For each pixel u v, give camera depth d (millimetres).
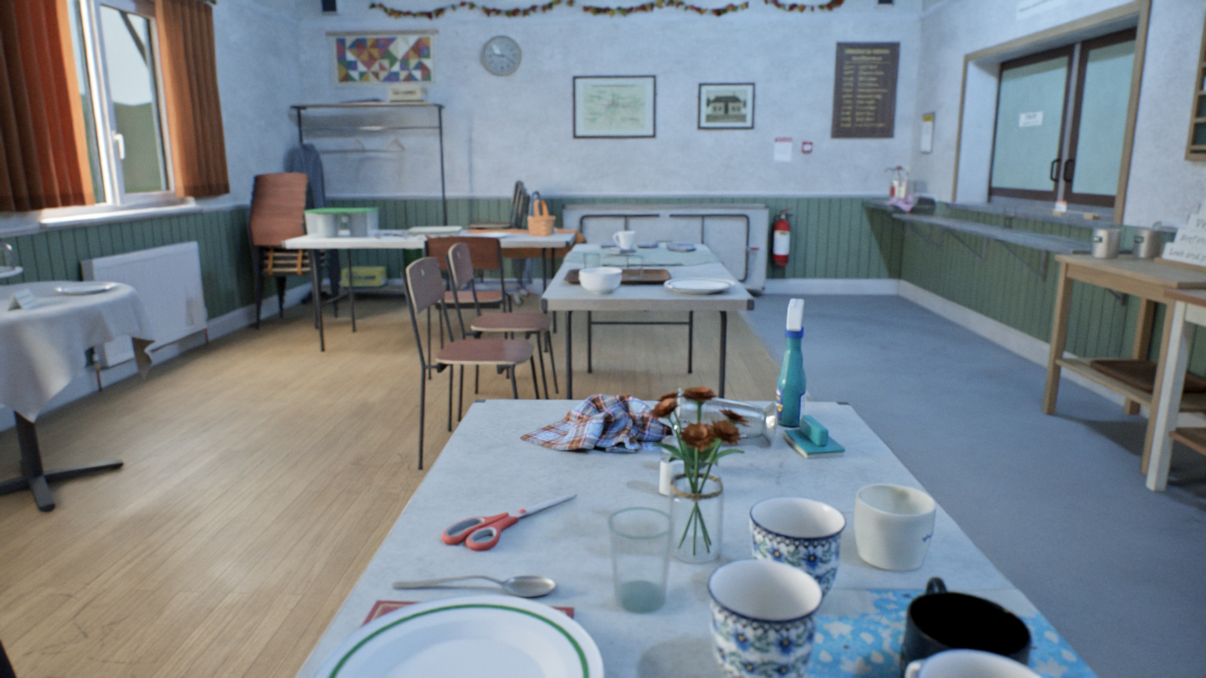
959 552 933
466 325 5793
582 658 700
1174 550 2378
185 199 5155
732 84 6681
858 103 6679
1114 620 2019
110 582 2235
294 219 5524
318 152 6818
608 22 6629
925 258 6420
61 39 3780
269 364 4695
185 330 4891
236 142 5711
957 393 4029
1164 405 2757
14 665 1854
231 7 5613
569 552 942
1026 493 2807
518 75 6757
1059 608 2079
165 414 3758
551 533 990
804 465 1207
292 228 5510
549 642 730
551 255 5500
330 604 2127
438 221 7067
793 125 6758
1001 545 2428
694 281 2929
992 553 2379
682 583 870
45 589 2195
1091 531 2511
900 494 951
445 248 4175
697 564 912
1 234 3517
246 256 5863
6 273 2666
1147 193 3639
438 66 6767
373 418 3690
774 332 5497
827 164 6821
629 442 1272
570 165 6913
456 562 919
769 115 6748
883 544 884
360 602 835
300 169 6454
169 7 4693
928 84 6363
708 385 4205
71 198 3861
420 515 1043
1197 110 3276
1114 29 4131
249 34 5888
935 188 6224
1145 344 3588
